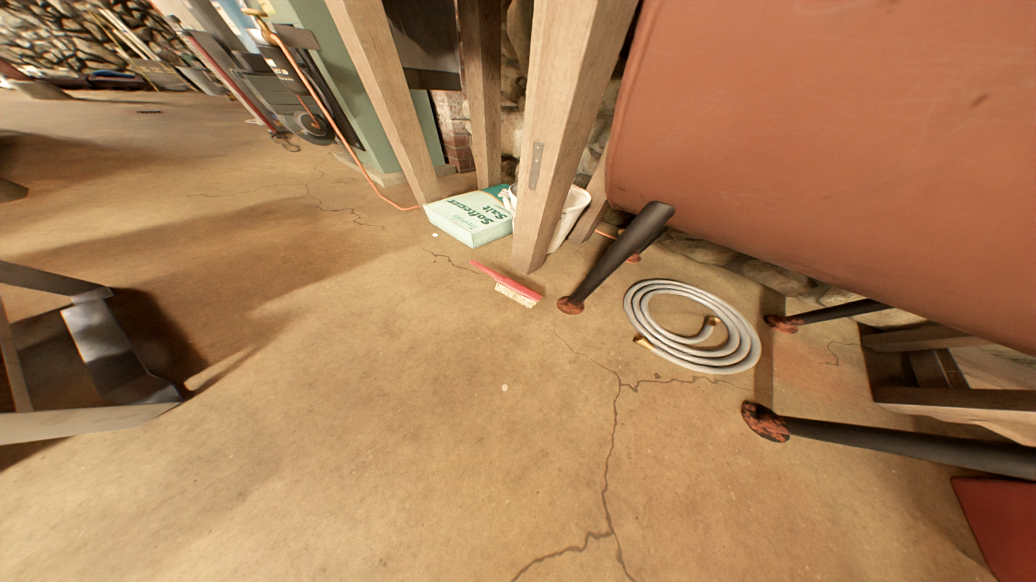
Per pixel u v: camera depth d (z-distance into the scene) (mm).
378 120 861
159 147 1153
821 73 98
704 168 166
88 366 363
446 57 564
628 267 727
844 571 285
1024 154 86
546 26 213
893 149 104
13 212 672
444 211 728
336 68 693
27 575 236
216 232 683
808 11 88
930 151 99
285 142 1388
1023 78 75
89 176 871
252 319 477
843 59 92
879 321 561
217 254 613
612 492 322
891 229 134
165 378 382
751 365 476
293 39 603
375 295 553
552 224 482
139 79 2236
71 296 474
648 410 409
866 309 446
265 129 1566
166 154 1094
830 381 483
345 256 651
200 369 397
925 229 125
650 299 625
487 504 303
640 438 375
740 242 237
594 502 313
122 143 1152
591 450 357
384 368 425
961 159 96
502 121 909
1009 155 88
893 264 156
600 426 383
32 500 273
